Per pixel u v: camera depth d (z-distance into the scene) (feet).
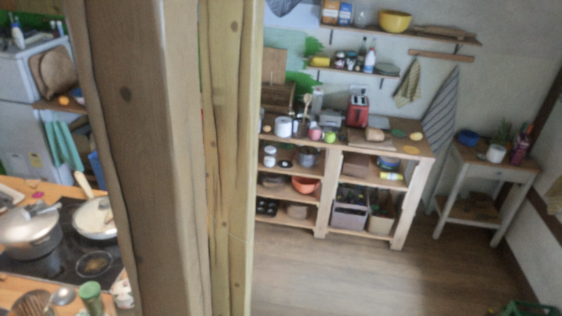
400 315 8.199
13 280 4.831
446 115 9.419
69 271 5.009
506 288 9.085
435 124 9.673
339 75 9.594
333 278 8.945
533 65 8.790
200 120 2.626
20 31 9.036
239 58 4.216
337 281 8.876
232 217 5.560
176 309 3.091
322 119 8.712
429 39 8.194
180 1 1.973
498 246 10.364
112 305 4.580
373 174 9.235
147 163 2.287
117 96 2.052
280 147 9.992
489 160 8.942
